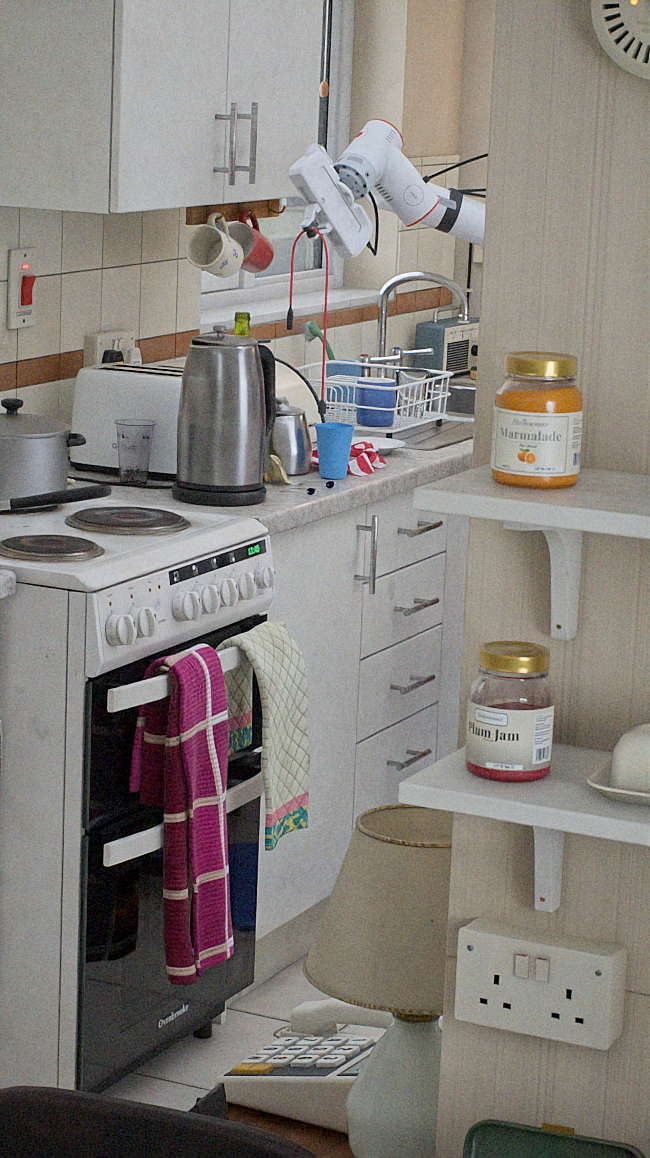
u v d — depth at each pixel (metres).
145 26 4.673
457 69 6.681
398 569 5.283
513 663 2.207
